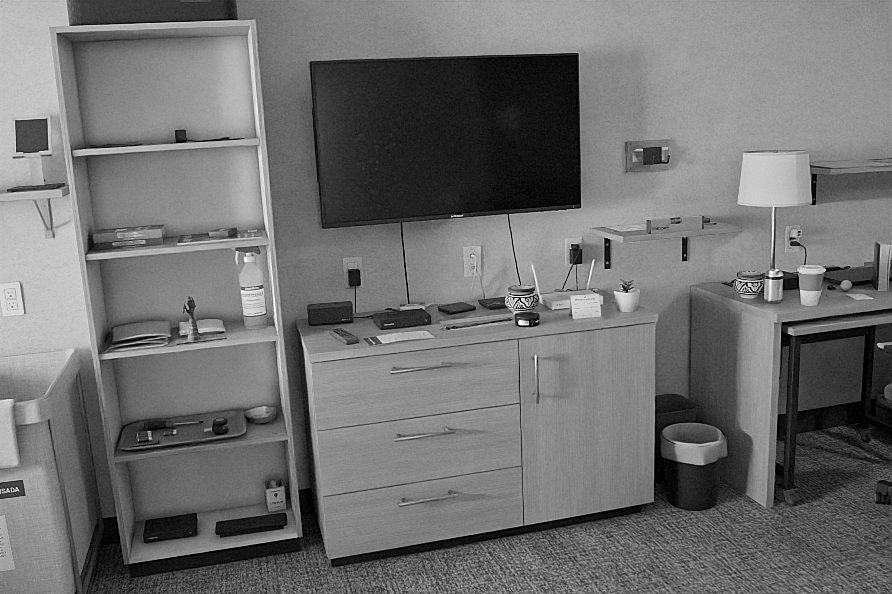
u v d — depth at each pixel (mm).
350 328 2882
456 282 3212
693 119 3337
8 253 2781
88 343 2905
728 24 3297
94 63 2703
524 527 2993
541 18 3098
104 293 2851
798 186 3128
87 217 2666
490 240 3215
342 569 2815
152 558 2785
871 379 3564
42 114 2726
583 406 2879
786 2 3345
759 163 3154
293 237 3019
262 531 2917
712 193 3424
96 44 2694
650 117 3288
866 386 3565
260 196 2924
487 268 3234
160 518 2971
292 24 2876
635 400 2928
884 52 3510
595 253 3339
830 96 3482
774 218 3271
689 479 3061
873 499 3098
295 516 2897
